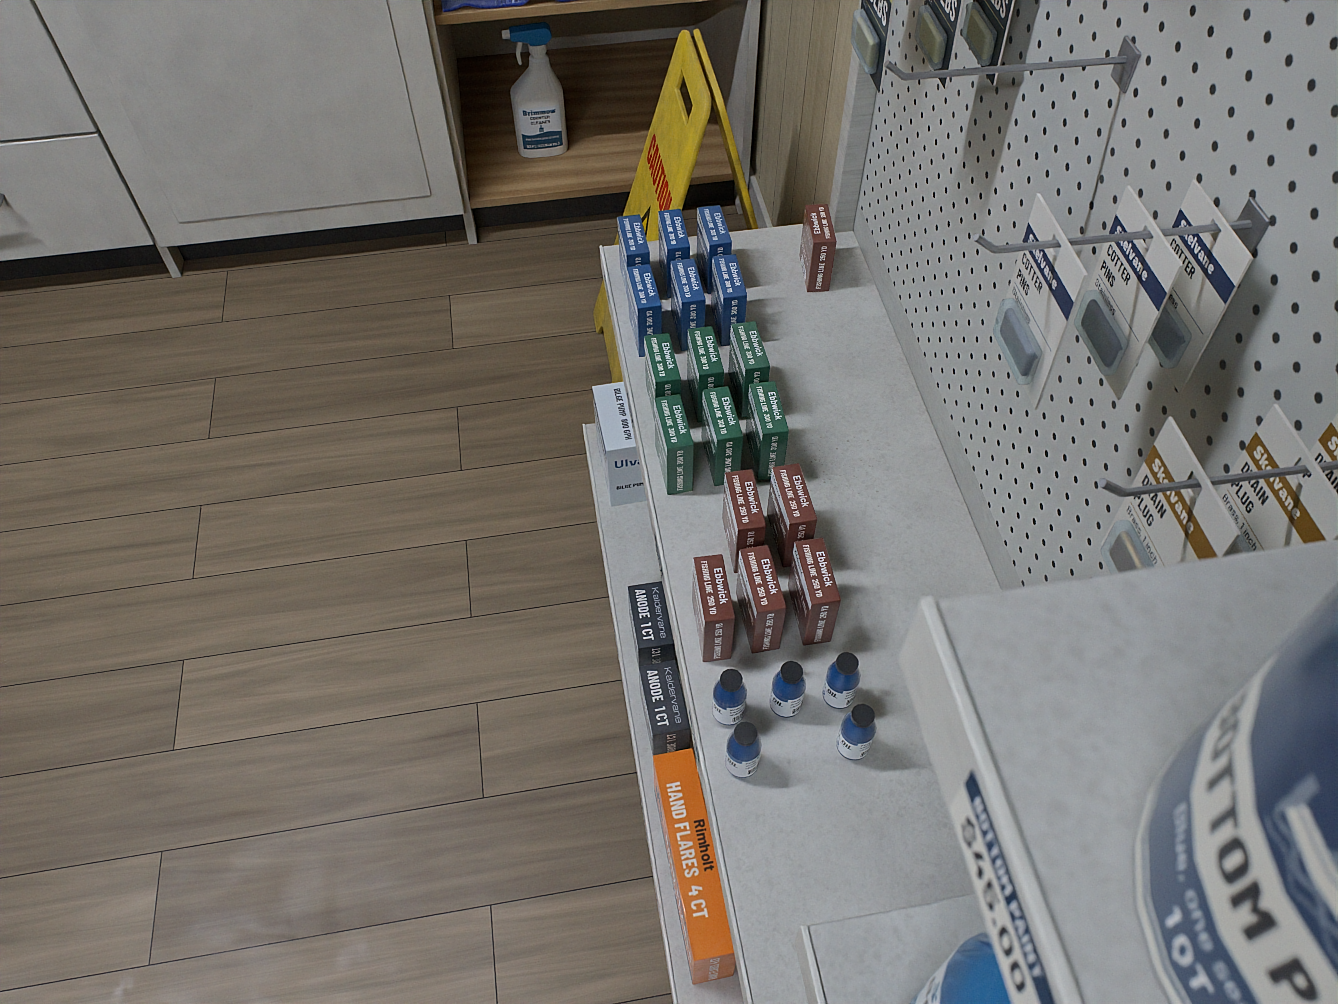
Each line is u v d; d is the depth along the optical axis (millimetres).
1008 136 967
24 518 1792
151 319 2073
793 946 916
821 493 1204
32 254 2020
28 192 1915
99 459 1867
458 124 2115
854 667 991
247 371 1992
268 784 1517
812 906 935
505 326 2063
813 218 1357
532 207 2217
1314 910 173
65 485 1833
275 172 1966
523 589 1710
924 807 988
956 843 968
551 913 1412
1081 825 251
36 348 2026
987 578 1137
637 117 2287
